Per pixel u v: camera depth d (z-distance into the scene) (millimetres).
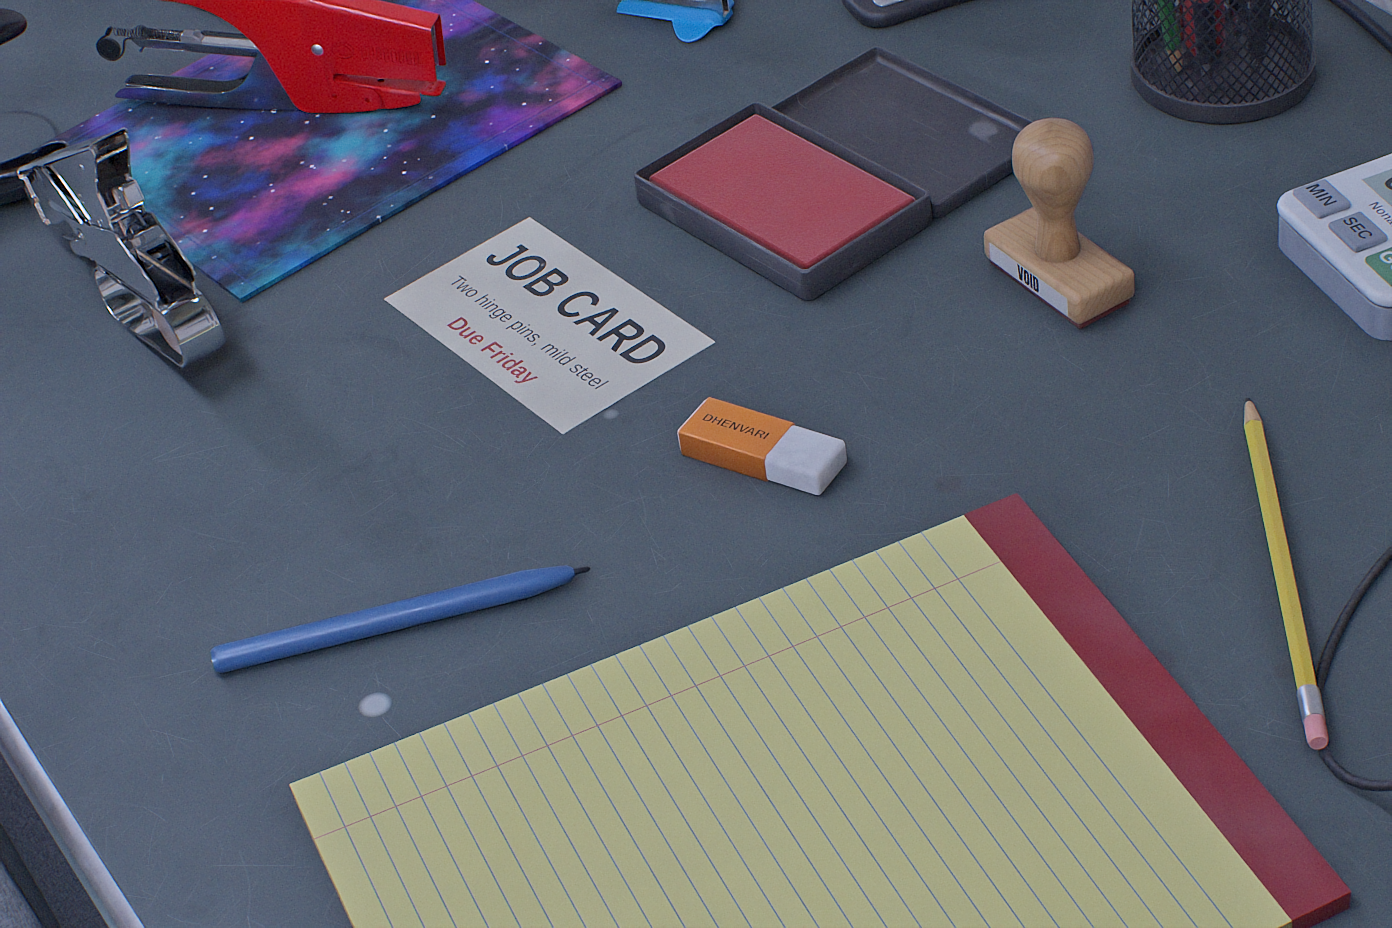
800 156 1123
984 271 1071
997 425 1000
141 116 1238
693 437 999
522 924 836
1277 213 1077
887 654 906
